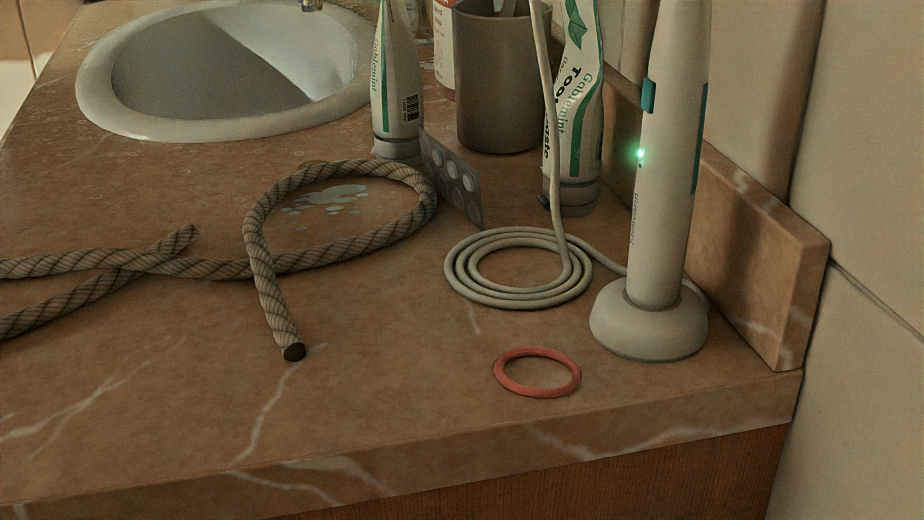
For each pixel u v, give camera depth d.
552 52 0.649
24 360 0.418
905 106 0.314
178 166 0.617
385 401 0.389
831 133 0.360
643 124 0.378
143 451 0.362
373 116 0.592
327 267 0.491
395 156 0.598
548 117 0.434
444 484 0.383
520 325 0.439
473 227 0.530
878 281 0.343
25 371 0.410
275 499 0.365
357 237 0.498
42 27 1.075
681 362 0.410
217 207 0.559
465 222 0.536
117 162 0.625
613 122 0.551
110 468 0.353
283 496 0.365
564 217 0.540
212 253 0.507
